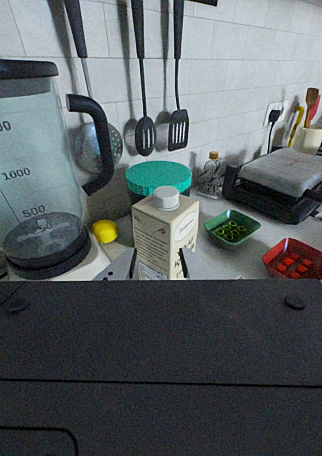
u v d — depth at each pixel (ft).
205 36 1.671
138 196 1.287
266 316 0.209
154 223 0.817
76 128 1.402
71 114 1.344
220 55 1.850
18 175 0.605
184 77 1.730
